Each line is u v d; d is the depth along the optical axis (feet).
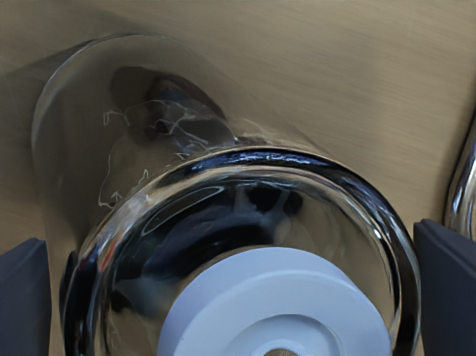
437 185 0.974
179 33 0.879
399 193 0.967
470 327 0.412
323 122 0.931
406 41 0.928
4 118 0.863
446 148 0.966
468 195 0.955
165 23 0.874
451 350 0.444
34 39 0.852
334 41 0.912
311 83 0.918
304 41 0.906
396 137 0.951
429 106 0.950
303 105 0.922
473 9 0.935
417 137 0.956
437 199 0.978
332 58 0.916
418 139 0.957
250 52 0.898
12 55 0.851
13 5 0.840
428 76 0.942
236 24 0.888
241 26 0.889
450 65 0.944
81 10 0.854
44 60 0.858
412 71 0.937
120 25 0.865
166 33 0.876
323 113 0.928
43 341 0.498
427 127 0.956
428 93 0.947
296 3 0.895
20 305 0.456
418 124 0.953
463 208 0.957
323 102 0.925
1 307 0.427
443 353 0.459
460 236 0.470
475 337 0.406
